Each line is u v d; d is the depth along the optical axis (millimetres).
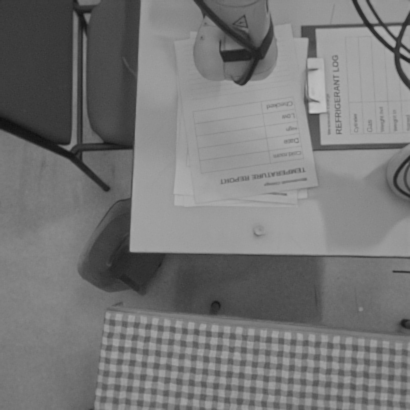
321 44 714
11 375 1387
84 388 1374
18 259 1432
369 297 1378
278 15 728
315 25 719
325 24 723
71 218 1442
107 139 993
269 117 702
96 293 1409
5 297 1418
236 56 475
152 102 717
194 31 729
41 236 1439
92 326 1397
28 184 1462
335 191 688
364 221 681
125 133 980
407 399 645
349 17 723
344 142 693
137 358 666
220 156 698
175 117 712
